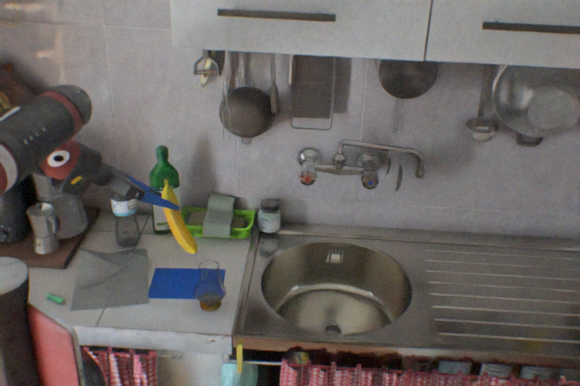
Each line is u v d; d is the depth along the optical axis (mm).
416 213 1883
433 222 1895
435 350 1471
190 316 1541
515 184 1824
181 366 1541
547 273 1752
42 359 951
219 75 1678
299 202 1886
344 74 1699
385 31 1280
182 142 1815
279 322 1540
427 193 1851
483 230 1899
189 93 1745
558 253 1838
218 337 1492
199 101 1755
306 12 1243
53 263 1672
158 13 1648
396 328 1537
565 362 1469
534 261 1799
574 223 1873
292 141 1796
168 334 1496
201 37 1304
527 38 1272
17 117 1013
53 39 1694
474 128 1740
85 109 1170
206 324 1519
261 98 1698
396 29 1277
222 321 1530
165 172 1755
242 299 1597
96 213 1891
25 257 1683
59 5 1651
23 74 1744
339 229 1889
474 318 1579
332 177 1842
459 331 1536
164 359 1533
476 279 1717
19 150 965
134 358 1489
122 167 1861
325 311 1821
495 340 1514
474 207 1864
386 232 1884
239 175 1854
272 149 1811
